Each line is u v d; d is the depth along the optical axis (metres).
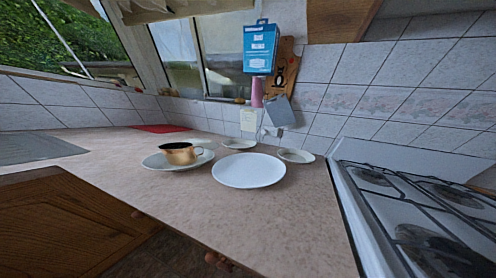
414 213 0.259
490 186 0.458
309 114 0.531
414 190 0.358
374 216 0.216
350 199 0.267
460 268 0.146
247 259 0.154
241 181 0.306
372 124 0.470
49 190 0.307
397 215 0.247
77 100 0.558
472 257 0.160
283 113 0.518
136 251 0.626
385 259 0.155
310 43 0.387
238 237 0.179
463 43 0.297
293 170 0.419
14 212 0.276
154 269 0.568
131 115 0.742
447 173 0.427
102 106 0.629
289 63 0.434
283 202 0.261
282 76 0.467
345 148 0.506
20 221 0.287
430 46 0.316
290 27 0.390
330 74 0.422
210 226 0.190
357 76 0.401
